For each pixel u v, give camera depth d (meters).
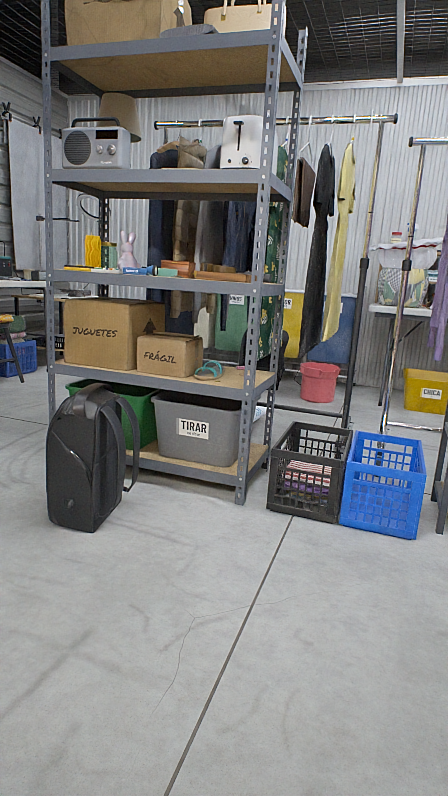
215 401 2.313
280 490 2.088
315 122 2.290
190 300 2.573
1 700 1.022
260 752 0.948
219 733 0.981
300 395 3.801
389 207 4.086
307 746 0.966
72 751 0.925
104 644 1.192
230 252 2.329
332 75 3.868
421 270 3.490
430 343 2.532
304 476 1.957
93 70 1.997
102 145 1.884
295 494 1.977
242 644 1.222
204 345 4.414
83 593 1.372
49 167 1.932
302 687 1.106
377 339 4.312
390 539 1.777
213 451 2.005
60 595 1.358
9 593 1.352
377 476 2.320
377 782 0.906
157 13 1.754
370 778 0.912
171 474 2.216
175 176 1.783
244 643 1.226
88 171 1.886
